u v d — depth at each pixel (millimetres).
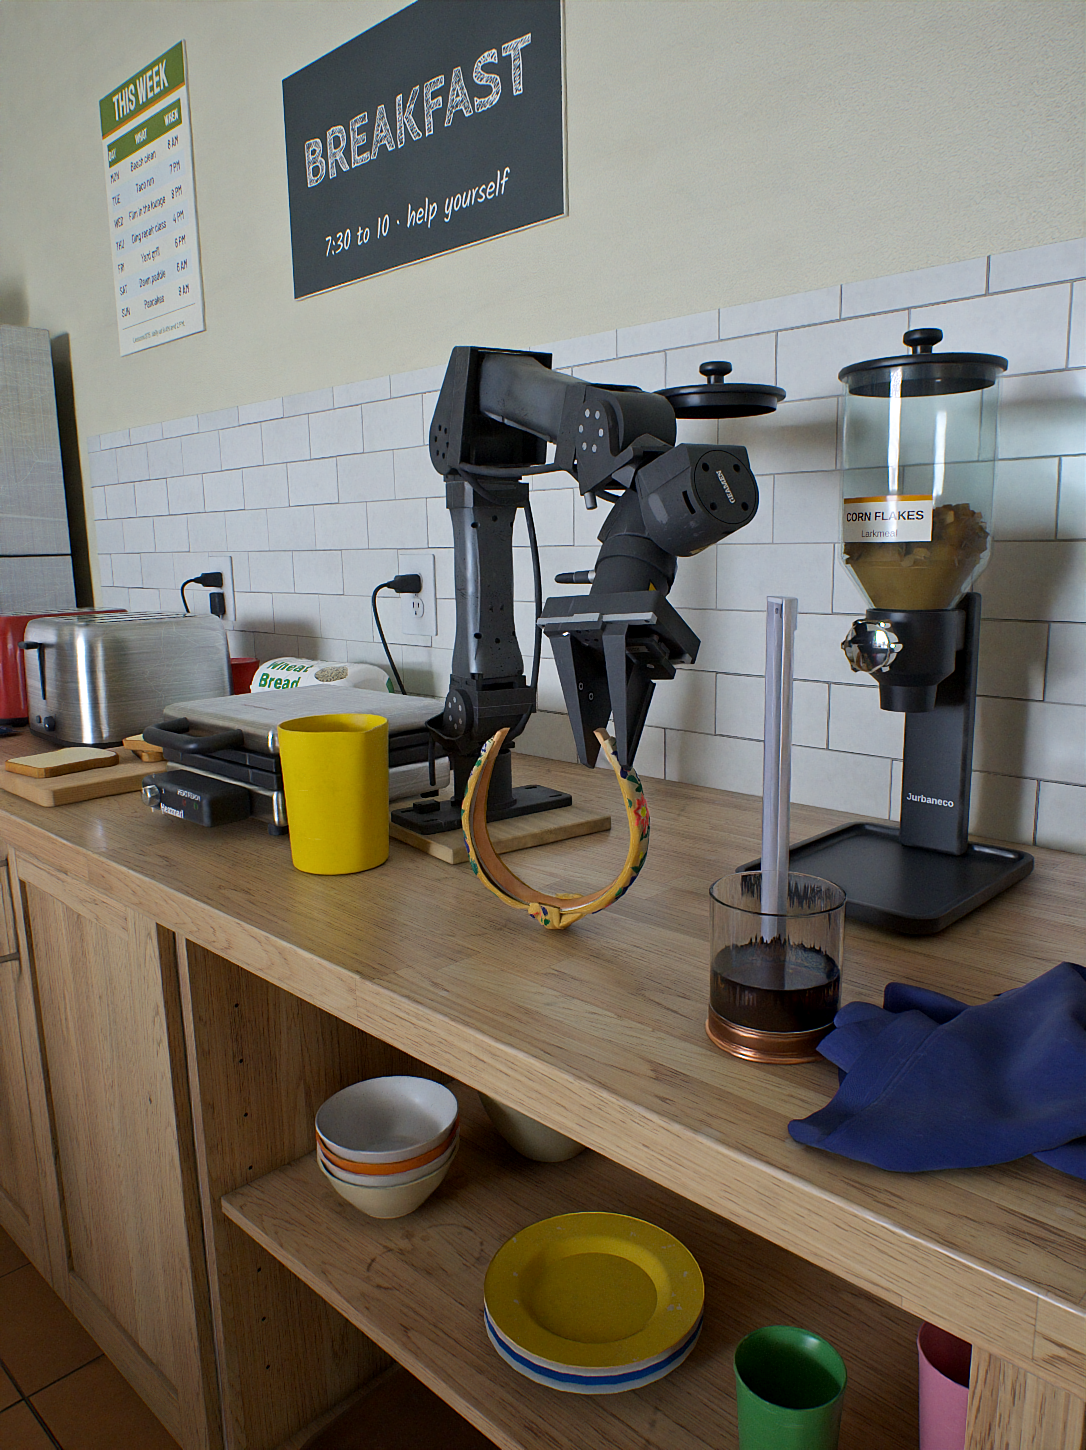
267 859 994
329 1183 1126
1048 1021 559
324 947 773
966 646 890
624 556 757
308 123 1615
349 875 941
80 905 1175
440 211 1440
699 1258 997
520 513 1408
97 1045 1227
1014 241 940
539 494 1378
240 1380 1152
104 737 1518
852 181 1036
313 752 914
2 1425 1432
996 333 949
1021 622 972
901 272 1001
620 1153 561
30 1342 1585
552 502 1364
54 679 1544
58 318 2365
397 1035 694
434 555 1545
